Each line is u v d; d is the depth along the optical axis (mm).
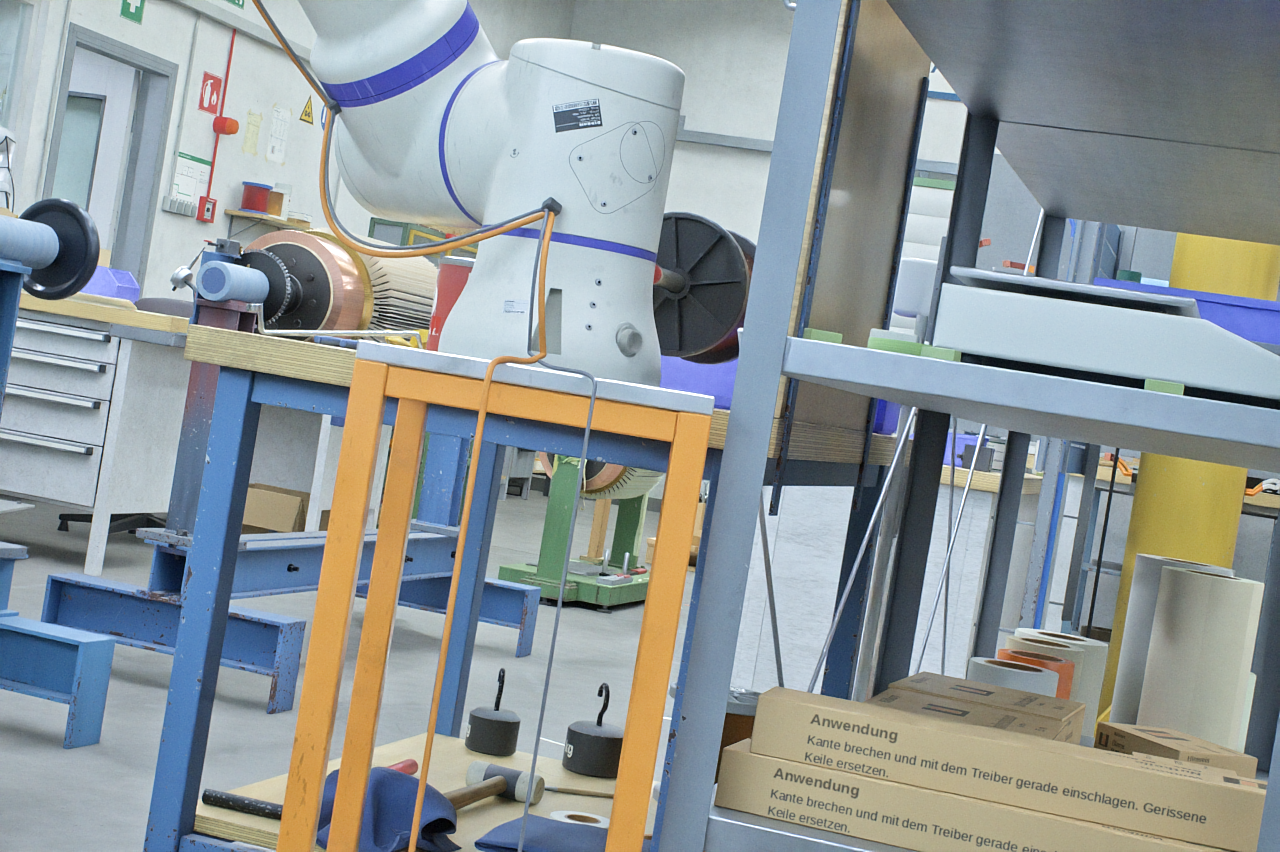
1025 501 5265
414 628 6571
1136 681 3398
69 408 6612
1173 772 1683
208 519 2330
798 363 1704
